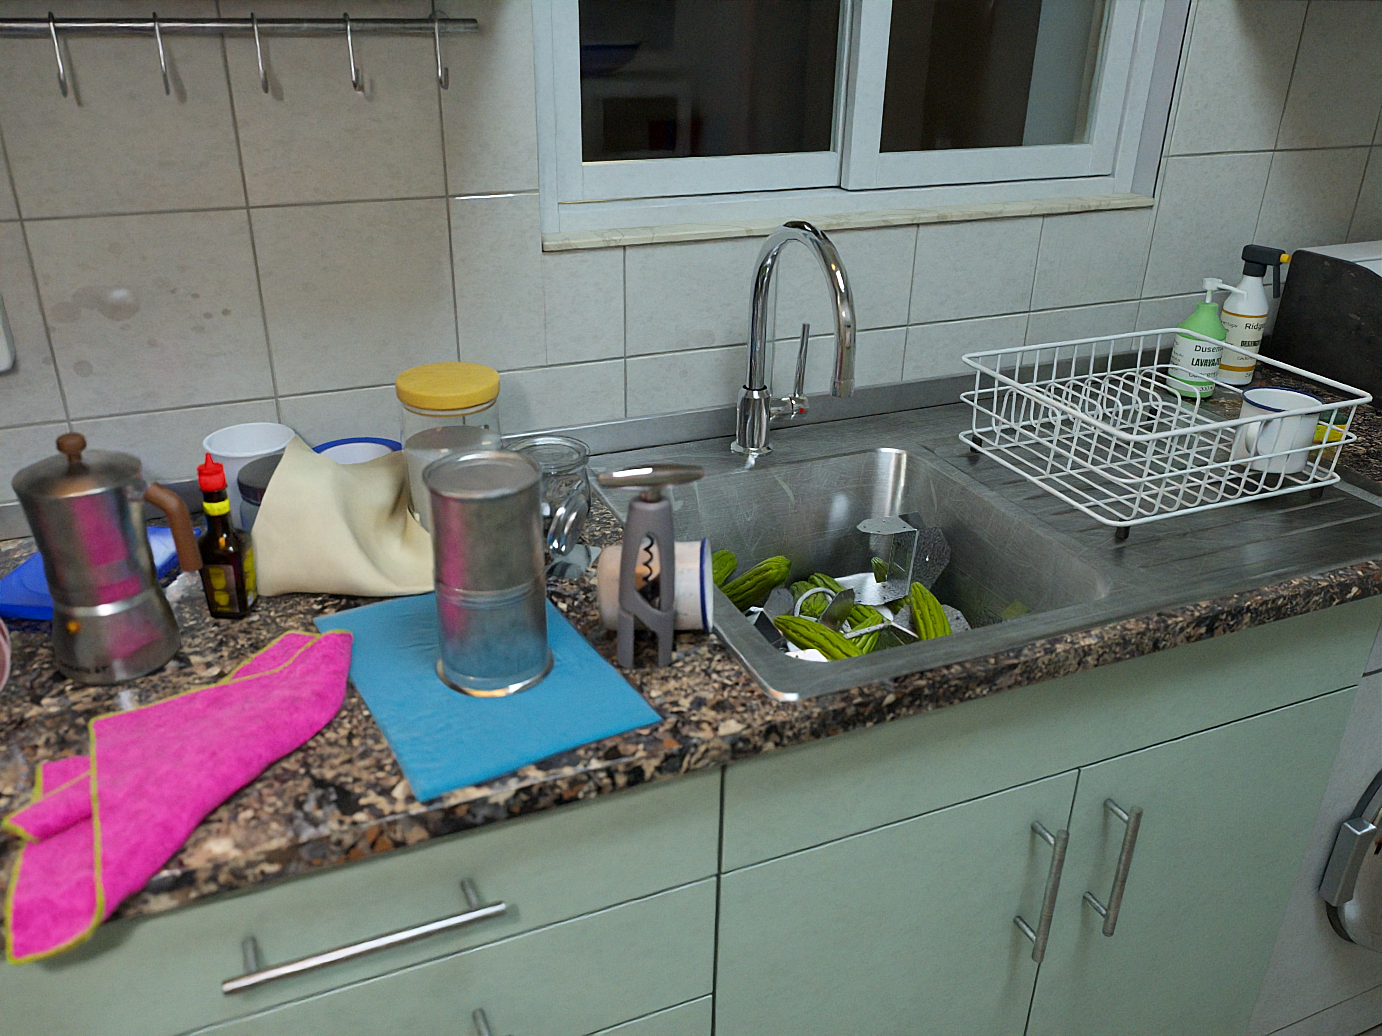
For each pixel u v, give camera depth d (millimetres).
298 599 1065
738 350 1435
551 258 1290
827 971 1107
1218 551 1193
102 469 883
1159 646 1057
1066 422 1528
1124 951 1312
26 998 771
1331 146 1695
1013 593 1263
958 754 1052
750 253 1386
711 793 947
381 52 1134
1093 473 1378
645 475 893
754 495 1374
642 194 1391
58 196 1074
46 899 713
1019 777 1102
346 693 928
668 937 998
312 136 1140
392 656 972
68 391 1147
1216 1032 1487
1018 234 1533
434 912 881
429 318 1262
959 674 967
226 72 1089
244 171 1129
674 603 974
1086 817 1174
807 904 1054
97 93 1053
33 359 1123
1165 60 1545
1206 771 1227
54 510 862
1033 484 1345
